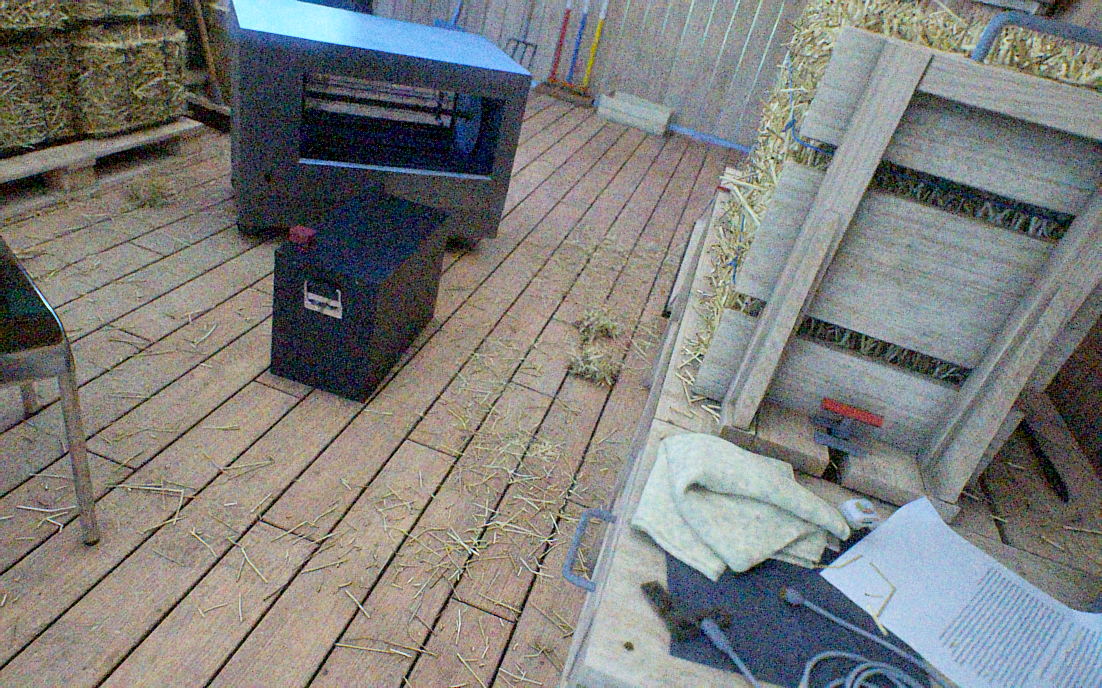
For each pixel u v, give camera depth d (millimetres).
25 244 2175
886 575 740
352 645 1331
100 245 2266
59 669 1180
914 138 742
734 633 632
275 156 2311
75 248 2219
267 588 1389
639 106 5134
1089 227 706
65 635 1228
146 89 2644
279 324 1850
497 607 1474
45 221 2300
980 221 766
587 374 2275
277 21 2242
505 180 2658
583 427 2057
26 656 1186
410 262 1926
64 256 2169
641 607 634
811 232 777
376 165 2458
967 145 732
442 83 2374
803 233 782
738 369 891
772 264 841
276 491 1596
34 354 1150
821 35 952
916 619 698
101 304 2016
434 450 1829
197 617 1307
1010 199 801
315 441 1756
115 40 2485
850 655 636
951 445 840
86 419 1646
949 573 767
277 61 2160
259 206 2390
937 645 677
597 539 1566
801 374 894
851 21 762
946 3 2751
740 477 723
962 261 784
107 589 1313
